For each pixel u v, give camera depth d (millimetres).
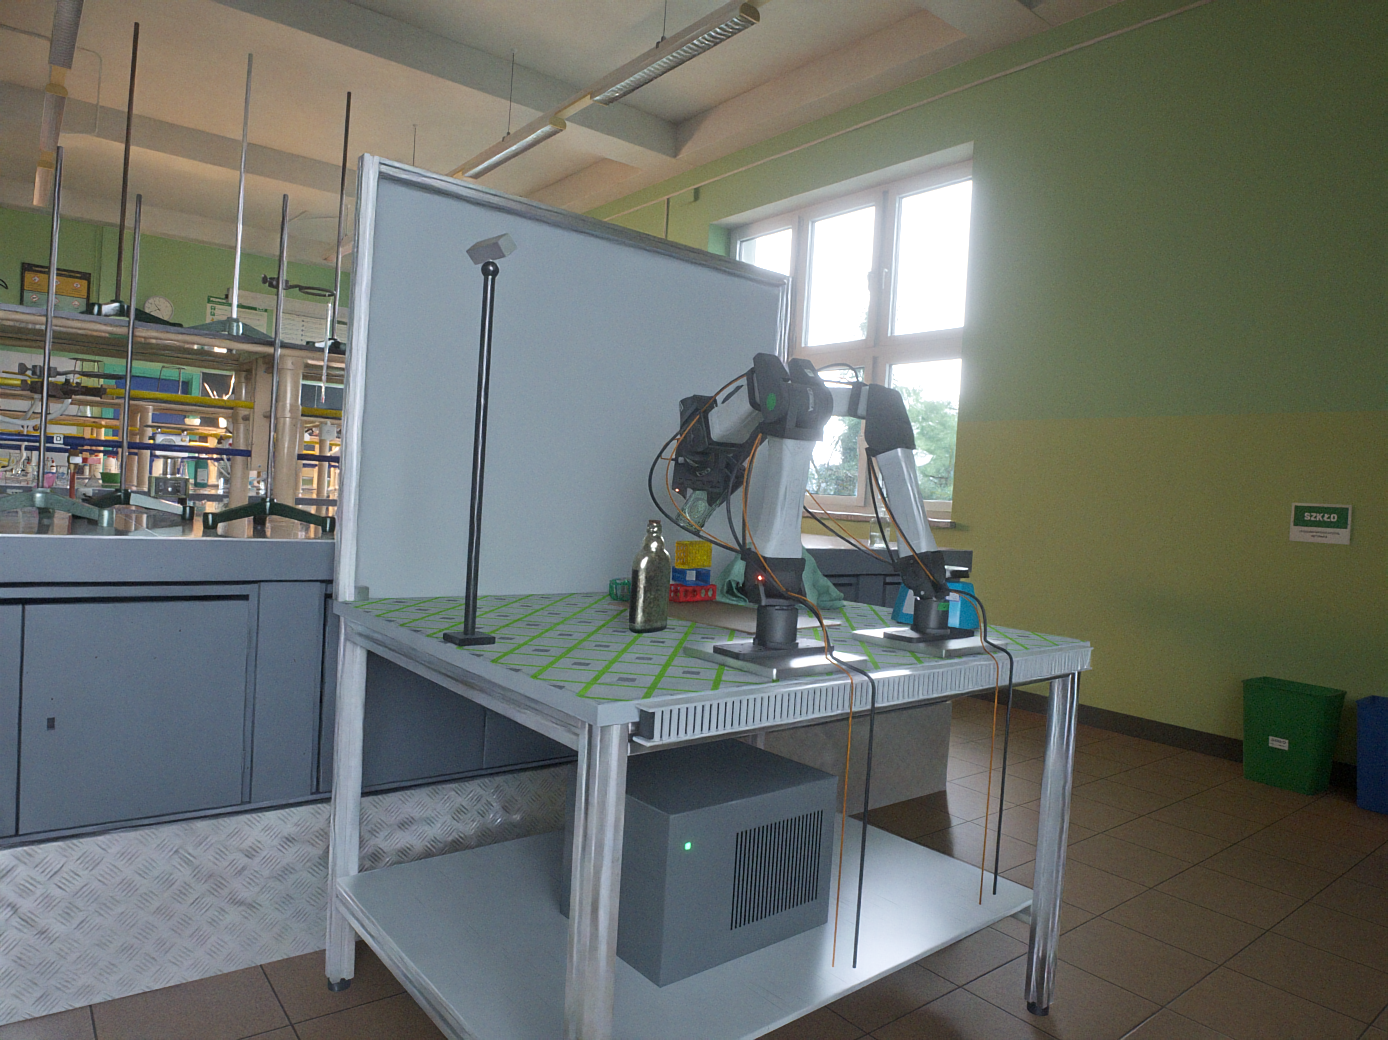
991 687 1573
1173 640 4052
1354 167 3539
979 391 4913
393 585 1806
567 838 1614
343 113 6965
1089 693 4357
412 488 1821
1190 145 4057
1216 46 3973
